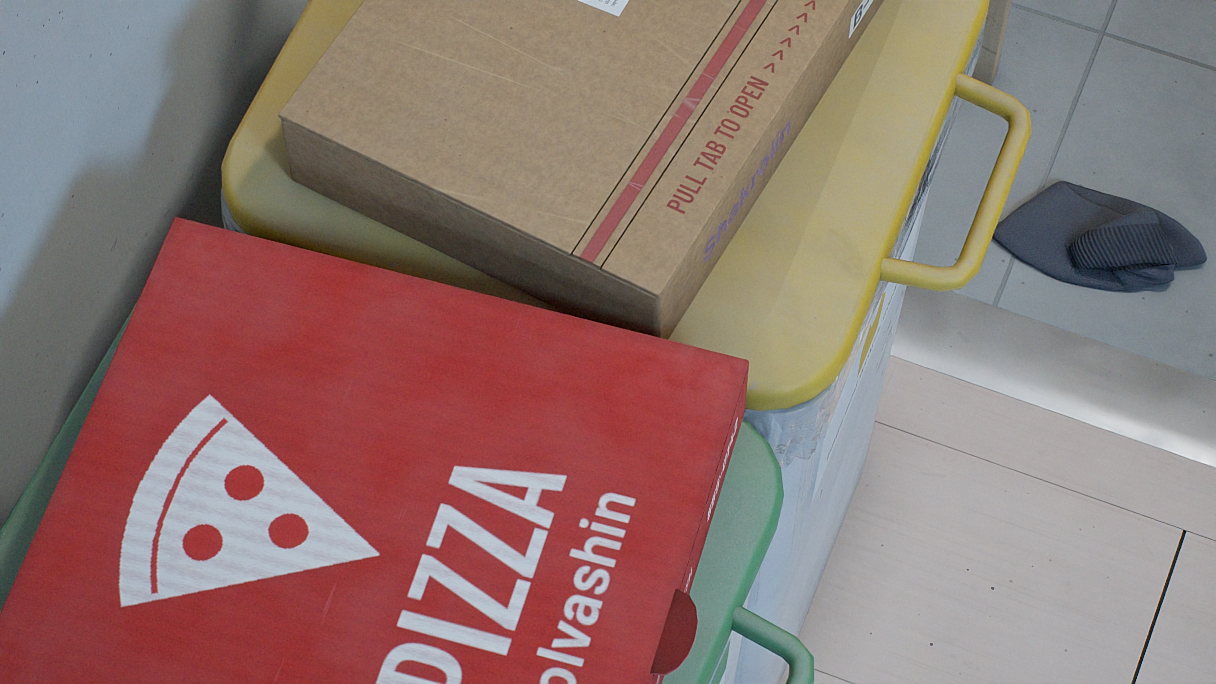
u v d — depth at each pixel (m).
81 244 1.383
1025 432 1.834
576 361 1.208
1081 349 1.875
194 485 1.178
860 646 1.756
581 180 1.244
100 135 1.360
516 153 1.252
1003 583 1.778
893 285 1.504
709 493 1.177
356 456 1.185
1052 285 1.904
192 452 1.186
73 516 1.170
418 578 1.155
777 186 1.308
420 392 1.201
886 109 1.333
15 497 1.411
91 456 1.185
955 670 1.747
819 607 1.770
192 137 1.478
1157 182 1.947
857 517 1.802
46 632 1.143
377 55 1.280
